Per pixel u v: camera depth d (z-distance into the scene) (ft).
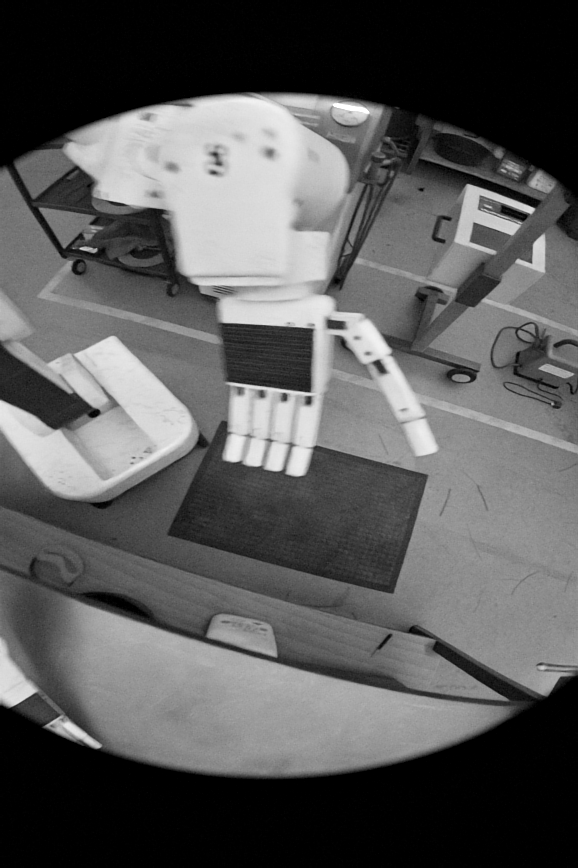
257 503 4.679
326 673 1.663
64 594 1.657
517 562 4.648
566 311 6.076
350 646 3.660
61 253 5.118
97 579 3.730
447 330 5.731
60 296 5.534
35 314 5.411
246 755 1.447
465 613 4.411
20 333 1.655
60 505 4.558
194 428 3.906
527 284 3.465
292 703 1.548
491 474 5.017
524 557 4.673
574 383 5.591
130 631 1.613
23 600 1.620
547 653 4.260
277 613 3.733
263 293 0.733
